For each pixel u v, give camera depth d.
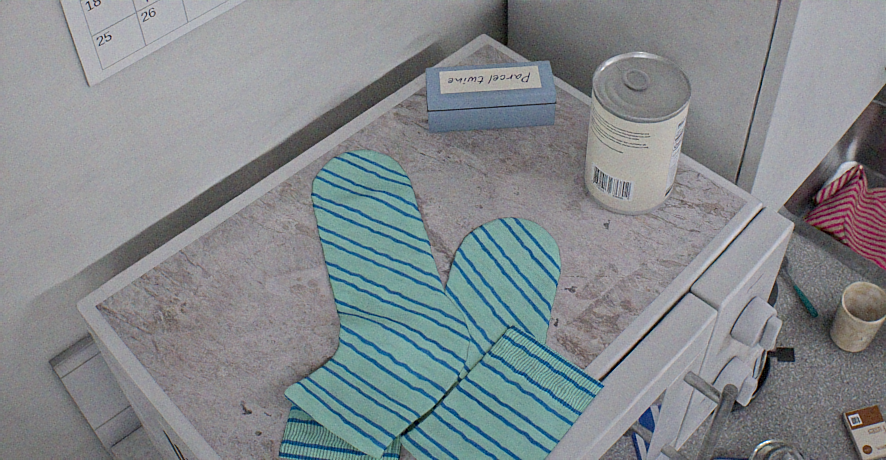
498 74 0.832
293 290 0.705
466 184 0.786
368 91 0.938
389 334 0.658
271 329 0.677
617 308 0.683
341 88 0.906
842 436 1.293
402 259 0.723
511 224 0.748
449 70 0.839
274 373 0.647
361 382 0.636
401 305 0.689
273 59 0.822
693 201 0.761
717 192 0.767
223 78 0.788
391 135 0.834
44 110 0.667
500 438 0.598
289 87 0.852
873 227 1.792
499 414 0.613
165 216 0.806
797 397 1.355
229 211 0.770
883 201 1.856
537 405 0.618
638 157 0.711
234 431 0.610
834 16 0.837
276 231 0.751
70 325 0.774
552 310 0.684
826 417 1.322
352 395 0.623
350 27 0.878
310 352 0.661
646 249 0.725
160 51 0.726
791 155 0.939
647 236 0.735
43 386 0.779
